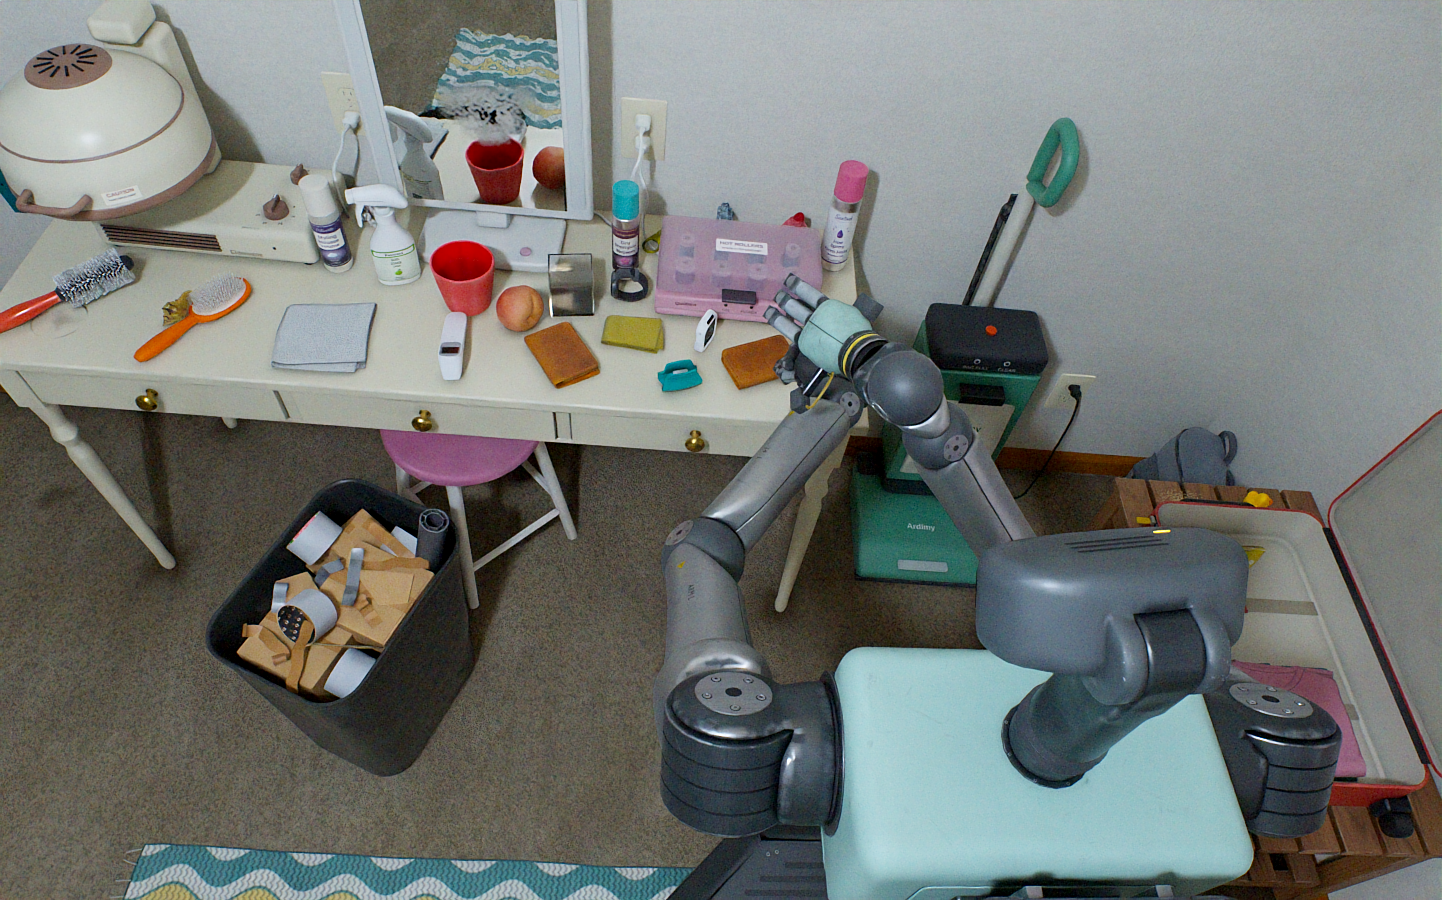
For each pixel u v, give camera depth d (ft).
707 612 2.927
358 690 4.667
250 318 5.054
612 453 7.718
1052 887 2.178
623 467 7.639
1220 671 1.740
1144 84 5.081
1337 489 5.956
